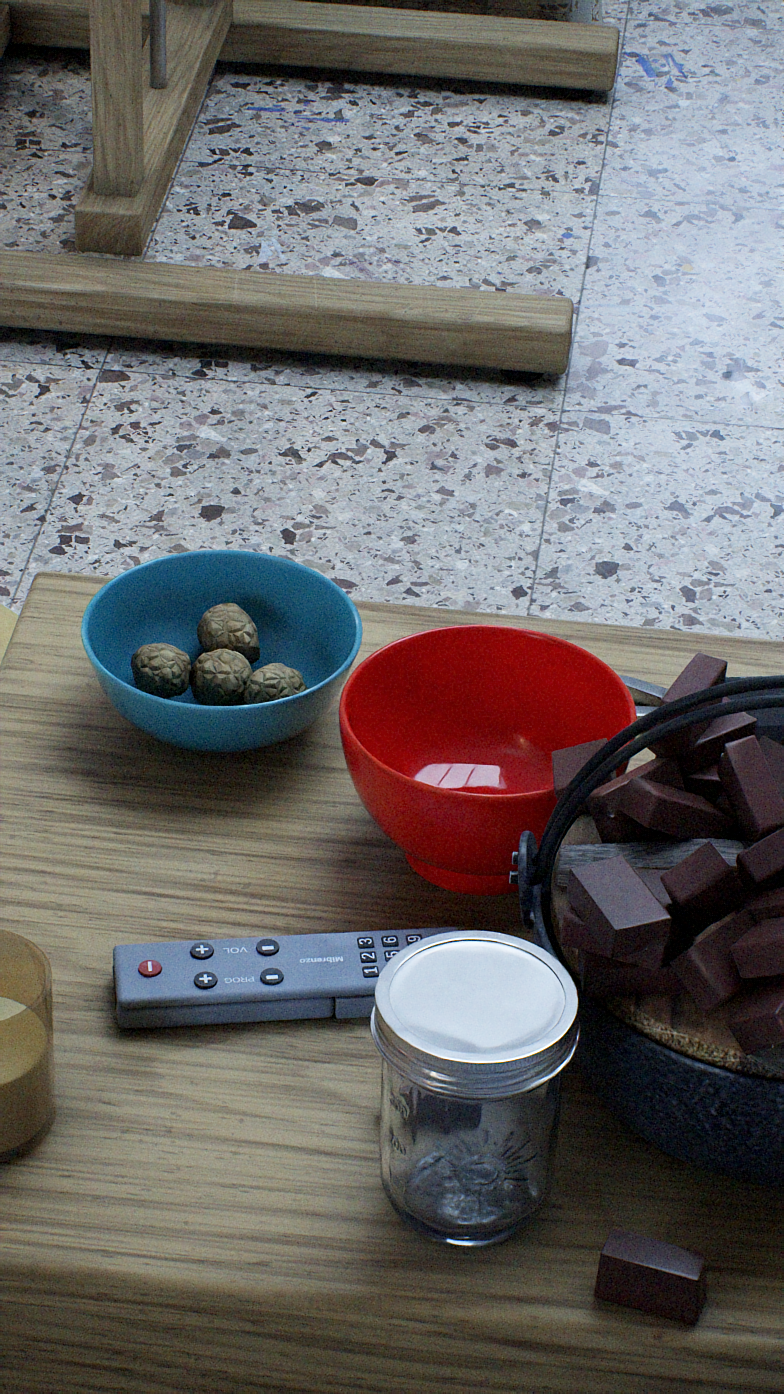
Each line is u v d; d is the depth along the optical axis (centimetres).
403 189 329.0
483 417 295.4
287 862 177.7
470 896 175.9
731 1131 154.5
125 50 295.5
